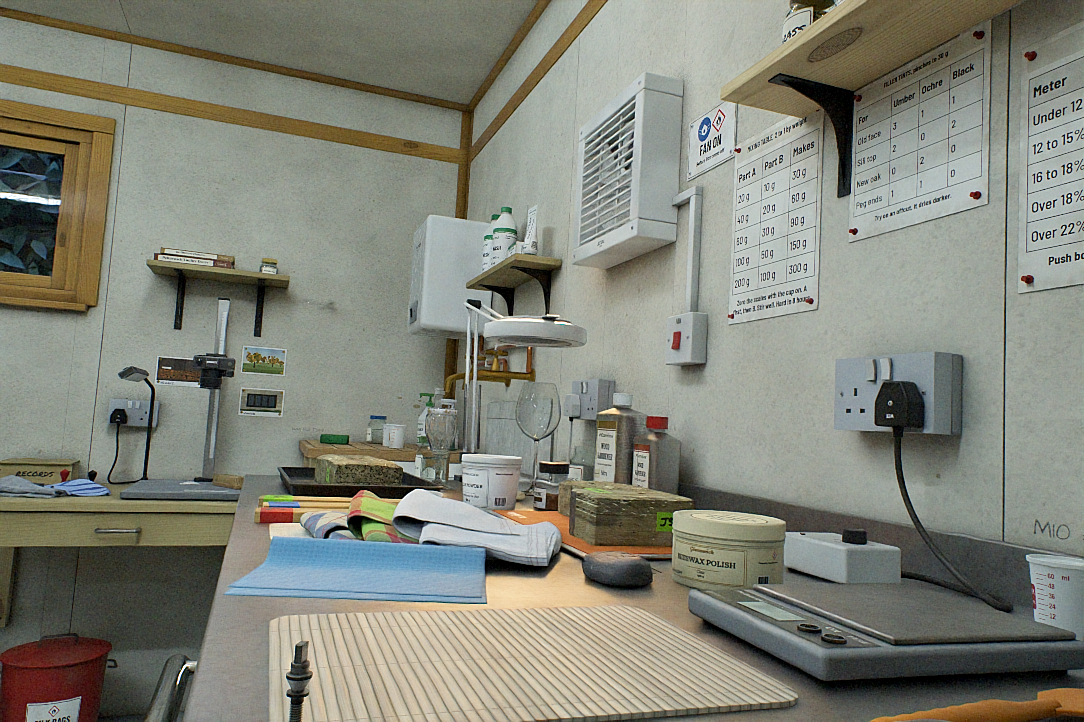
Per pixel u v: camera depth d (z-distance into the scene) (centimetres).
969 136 83.1
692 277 132.7
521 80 245.7
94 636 253.5
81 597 252.9
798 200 109.2
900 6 80.7
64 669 211.9
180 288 264.7
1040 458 72.8
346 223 289.0
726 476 120.5
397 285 294.3
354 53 268.5
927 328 86.3
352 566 69.7
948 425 80.3
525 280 220.0
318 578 64.8
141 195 265.6
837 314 100.0
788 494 106.2
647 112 140.9
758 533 69.2
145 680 257.9
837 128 100.5
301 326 281.3
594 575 70.2
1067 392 70.9
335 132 289.1
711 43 135.9
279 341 278.3
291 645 45.5
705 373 128.6
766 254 115.2
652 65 157.3
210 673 41.0
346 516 84.8
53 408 253.1
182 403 266.3
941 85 87.2
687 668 45.5
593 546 86.5
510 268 202.5
